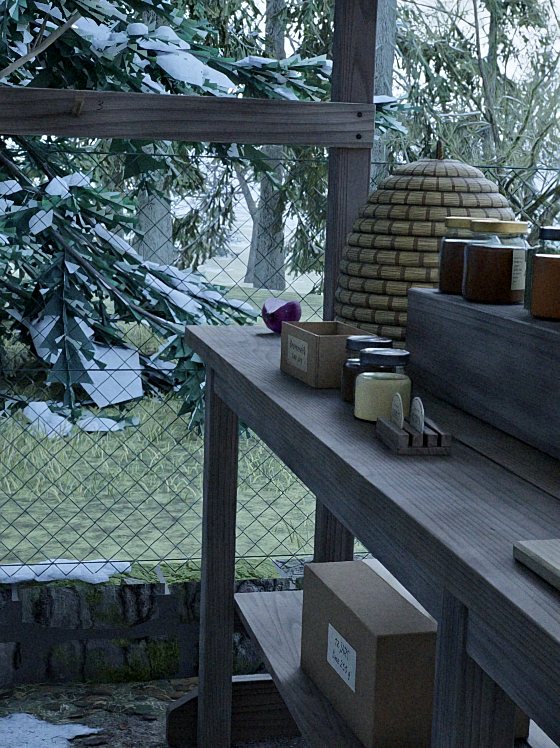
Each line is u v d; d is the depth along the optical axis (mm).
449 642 1030
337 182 2287
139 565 2791
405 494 1089
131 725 2434
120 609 2608
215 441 2218
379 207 1993
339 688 1805
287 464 1636
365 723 1703
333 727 1767
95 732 2388
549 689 857
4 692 2568
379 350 1426
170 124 2180
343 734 1746
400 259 1942
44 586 2612
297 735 2410
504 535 972
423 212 1945
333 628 1825
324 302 2371
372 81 2271
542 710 868
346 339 1524
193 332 2164
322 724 1776
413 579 1138
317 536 2428
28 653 2586
